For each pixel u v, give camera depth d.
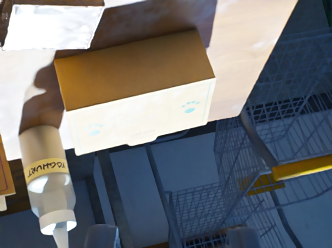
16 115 0.792
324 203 3.053
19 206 2.475
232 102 0.939
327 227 2.998
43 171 0.800
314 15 2.583
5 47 0.608
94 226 0.234
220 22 0.729
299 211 3.015
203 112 0.772
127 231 2.156
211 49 0.780
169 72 0.699
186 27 0.719
